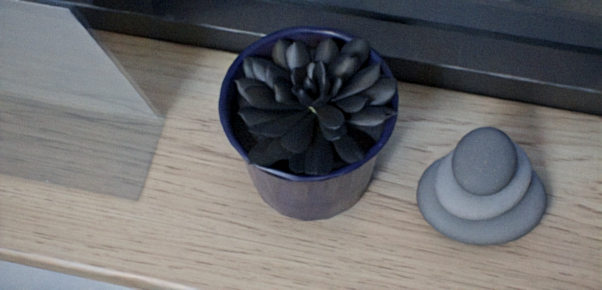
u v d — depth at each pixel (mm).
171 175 554
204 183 550
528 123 563
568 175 545
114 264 527
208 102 578
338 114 465
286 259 525
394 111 468
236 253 527
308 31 506
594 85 548
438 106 571
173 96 581
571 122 562
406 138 561
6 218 543
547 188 541
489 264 519
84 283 661
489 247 524
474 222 507
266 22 579
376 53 497
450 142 558
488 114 567
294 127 470
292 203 510
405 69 571
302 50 484
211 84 585
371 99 475
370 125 464
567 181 543
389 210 537
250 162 461
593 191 539
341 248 527
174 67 592
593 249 521
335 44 493
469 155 484
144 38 605
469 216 494
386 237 529
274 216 538
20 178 556
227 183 550
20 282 700
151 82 587
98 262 528
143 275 523
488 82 563
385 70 491
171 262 526
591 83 549
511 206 496
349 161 462
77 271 533
